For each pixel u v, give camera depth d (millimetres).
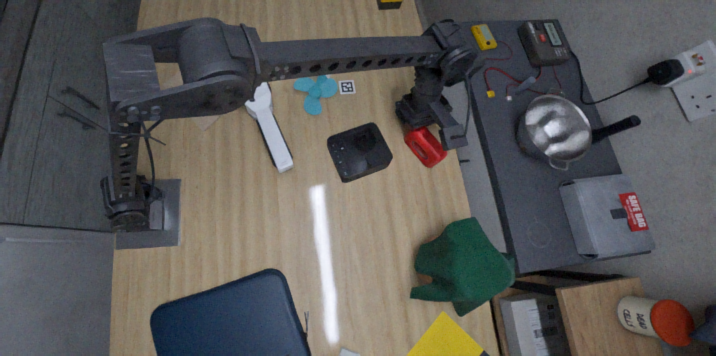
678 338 522
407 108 602
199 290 640
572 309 623
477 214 769
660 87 584
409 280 640
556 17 828
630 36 633
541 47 722
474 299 467
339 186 705
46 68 906
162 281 646
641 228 576
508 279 472
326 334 611
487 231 727
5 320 680
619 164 688
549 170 670
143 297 636
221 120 760
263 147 737
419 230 672
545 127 685
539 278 931
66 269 900
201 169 722
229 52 272
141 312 626
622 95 666
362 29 838
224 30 279
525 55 766
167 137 749
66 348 855
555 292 657
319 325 617
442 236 548
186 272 652
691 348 551
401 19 849
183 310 602
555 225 632
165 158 732
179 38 281
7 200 741
